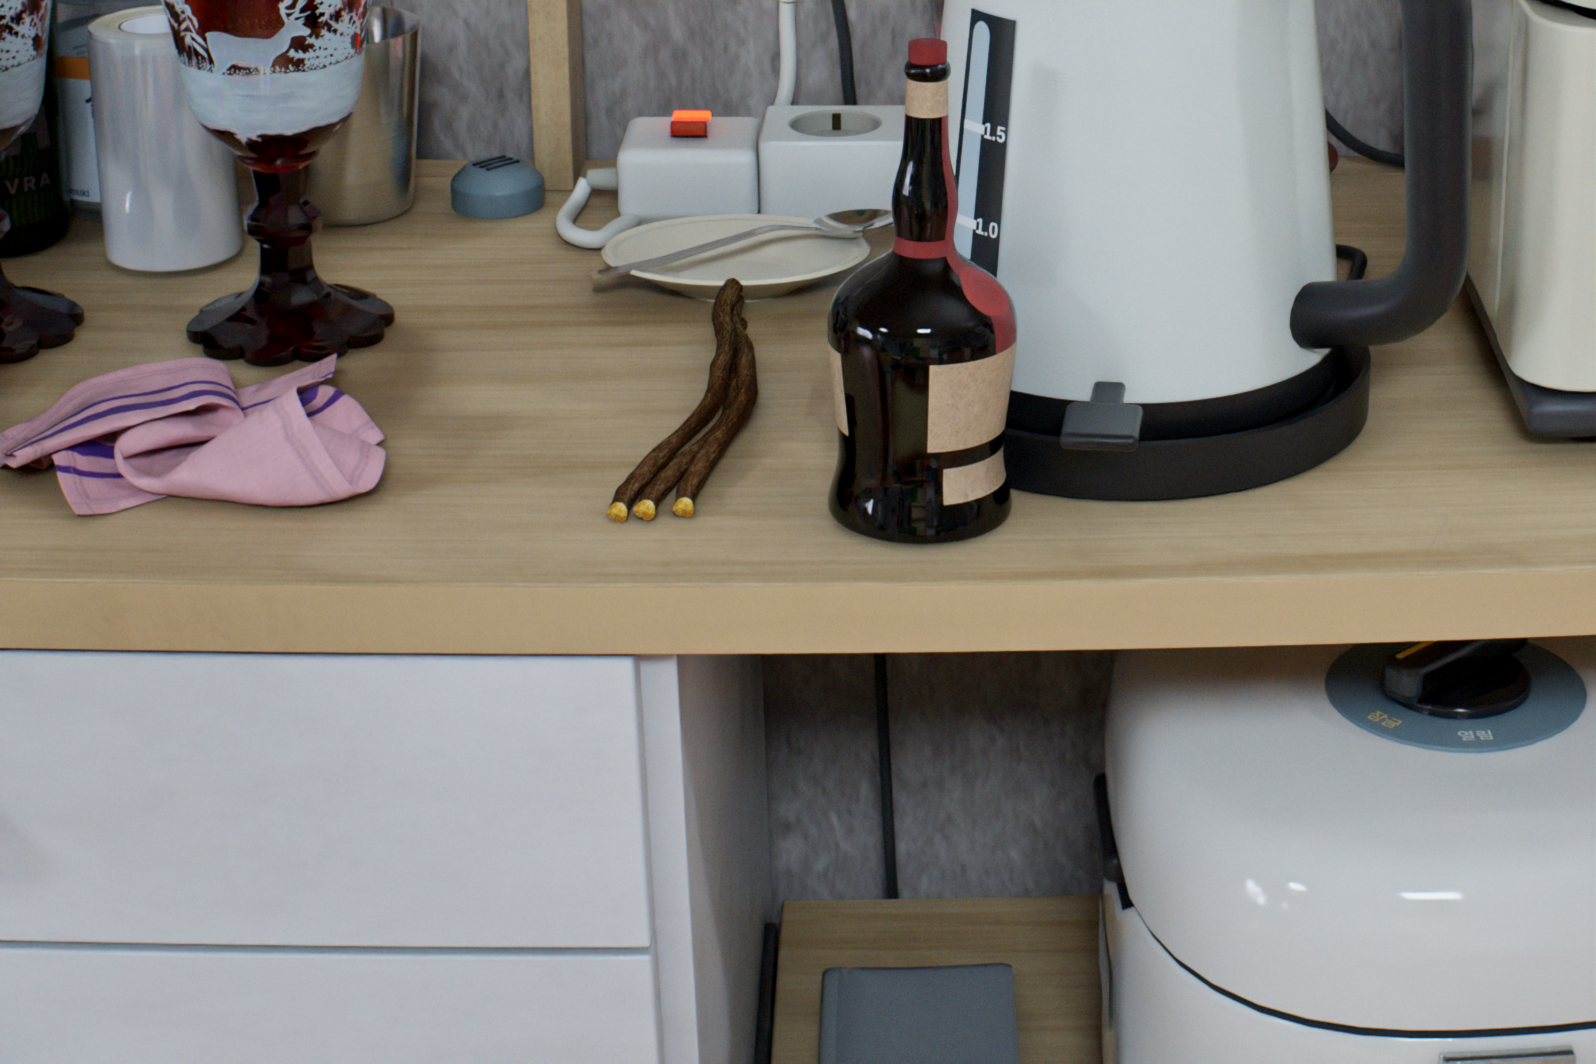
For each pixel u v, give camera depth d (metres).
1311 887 0.976
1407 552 0.910
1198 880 1.005
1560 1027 0.987
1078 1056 1.238
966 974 1.277
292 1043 0.905
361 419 0.964
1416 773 1.022
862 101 1.326
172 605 0.857
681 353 1.065
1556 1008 0.978
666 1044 0.937
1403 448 0.994
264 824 0.883
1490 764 1.029
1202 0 0.930
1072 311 0.942
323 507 0.916
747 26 1.312
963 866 1.436
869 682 1.404
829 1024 1.234
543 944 0.903
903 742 1.414
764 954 1.316
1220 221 0.943
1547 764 1.029
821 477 0.957
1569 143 0.958
